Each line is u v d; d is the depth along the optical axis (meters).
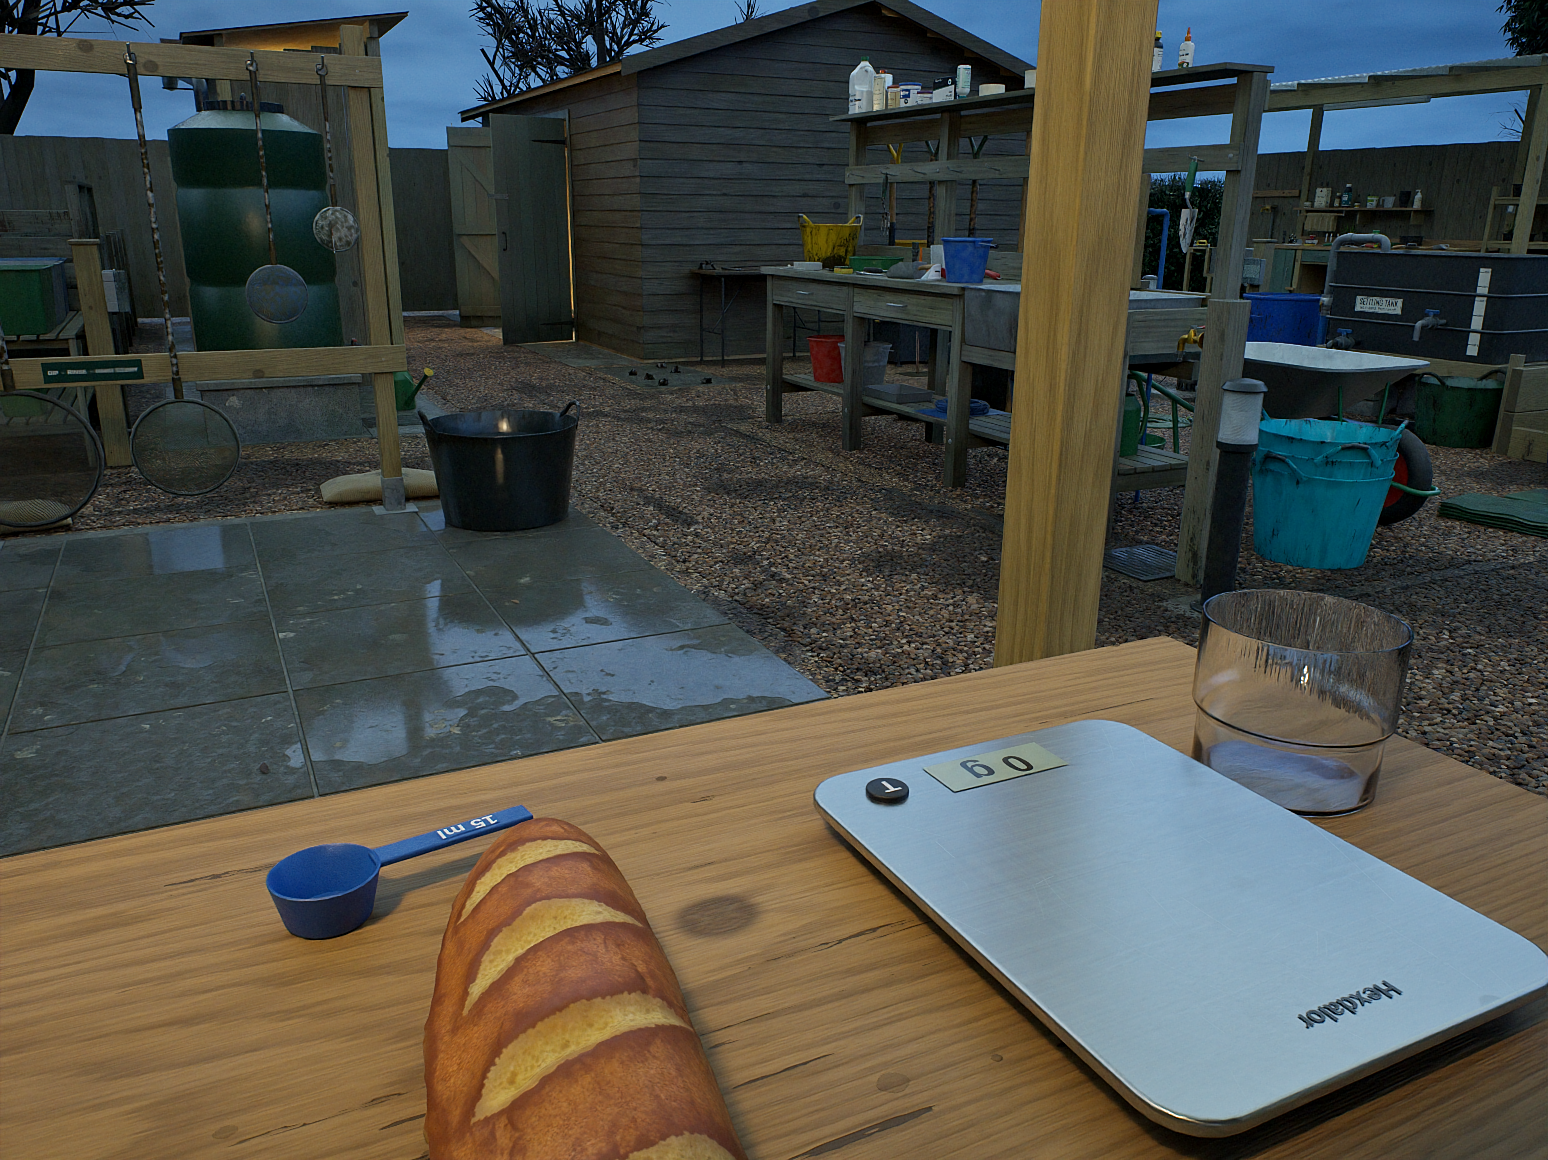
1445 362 6.473
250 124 5.561
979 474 5.344
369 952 0.402
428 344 10.309
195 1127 0.324
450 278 13.341
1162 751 0.518
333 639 3.209
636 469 5.372
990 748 0.519
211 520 4.439
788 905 0.432
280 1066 0.348
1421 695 2.905
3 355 3.823
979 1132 0.326
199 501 4.701
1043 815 0.462
